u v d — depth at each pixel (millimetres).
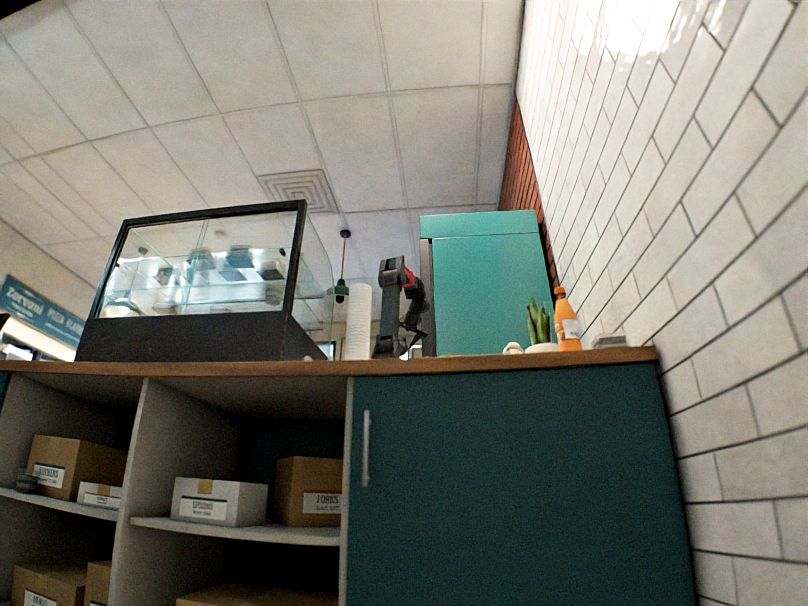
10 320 3533
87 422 1447
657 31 814
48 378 1169
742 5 531
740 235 635
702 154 724
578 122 1424
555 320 1143
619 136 1099
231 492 1019
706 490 732
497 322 1832
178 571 1082
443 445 917
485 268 1966
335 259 4323
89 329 1265
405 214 3659
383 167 3132
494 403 950
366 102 2593
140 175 3093
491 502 850
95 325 1270
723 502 674
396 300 1358
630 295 1109
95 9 1852
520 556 792
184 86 2397
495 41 2204
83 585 939
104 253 4116
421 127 2786
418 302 1623
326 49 2243
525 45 2089
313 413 1485
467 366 987
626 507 810
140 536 954
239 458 1547
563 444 890
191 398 1281
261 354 1165
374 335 5589
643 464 847
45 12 1795
